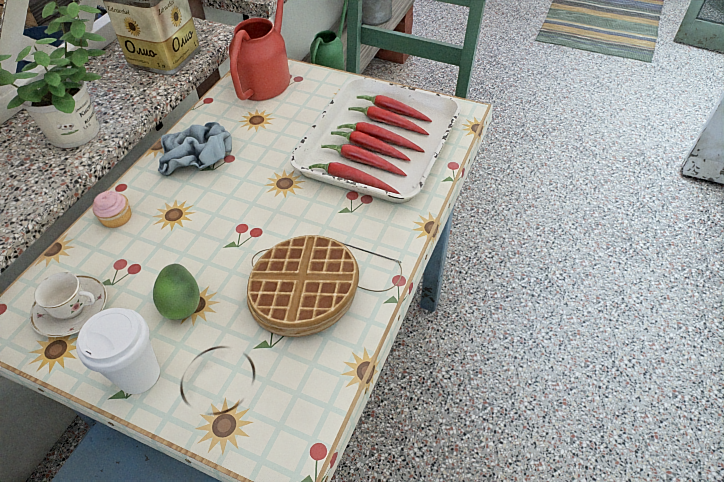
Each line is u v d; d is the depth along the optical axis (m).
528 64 2.602
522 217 1.972
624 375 1.570
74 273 0.919
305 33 2.104
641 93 2.435
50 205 0.972
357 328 0.839
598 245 1.881
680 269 1.808
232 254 0.938
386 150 1.076
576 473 1.400
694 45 2.677
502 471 1.407
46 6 0.971
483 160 2.173
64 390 0.785
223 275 0.910
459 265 1.838
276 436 0.734
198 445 0.728
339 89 1.243
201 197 1.029
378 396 1.545
